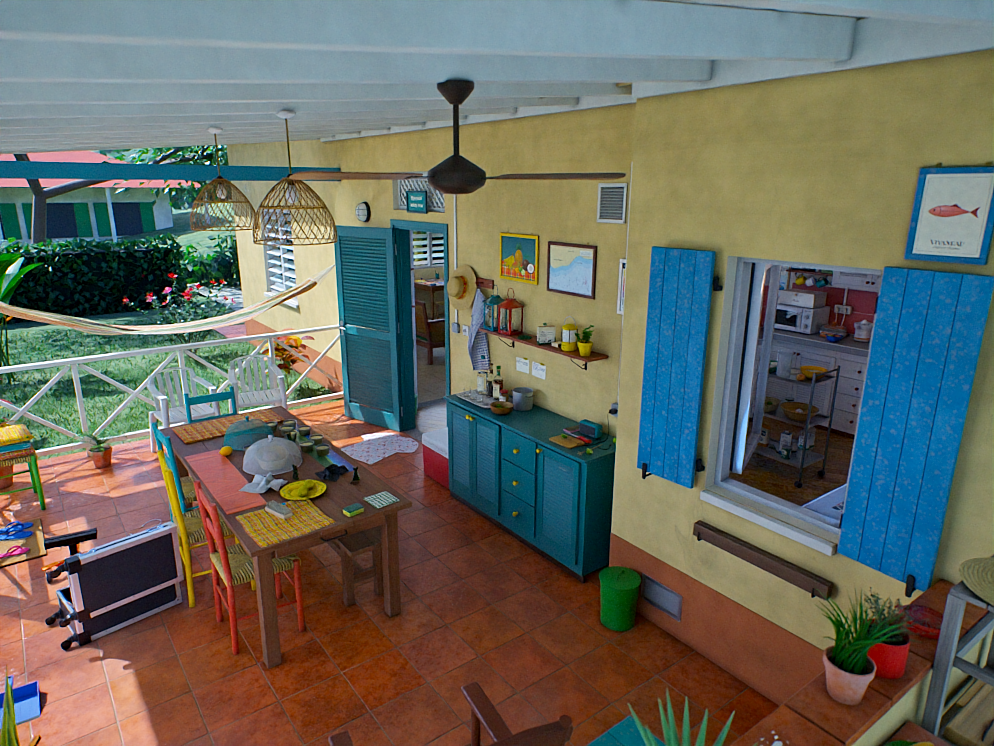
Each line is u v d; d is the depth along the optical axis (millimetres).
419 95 2828
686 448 3392
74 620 3677
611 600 3768
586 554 4222
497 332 4987
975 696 2318
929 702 2169
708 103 3063
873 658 2069
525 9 1629
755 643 3334
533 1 1637
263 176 6621
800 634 3126
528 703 3290
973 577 2099
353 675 3475
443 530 4919
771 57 2239
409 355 6732
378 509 3649
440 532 4890
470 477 5107
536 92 3181
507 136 4783
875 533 2687
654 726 3153
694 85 3060
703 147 3119
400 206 6290
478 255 5306
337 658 3599
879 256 2580
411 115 4140
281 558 3731
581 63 2535
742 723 3174
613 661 3576
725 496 3340
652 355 3456
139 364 9296
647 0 1857
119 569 3698
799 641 3132
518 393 4851
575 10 1718
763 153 2888
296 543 3360
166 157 15278
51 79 1607
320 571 4402
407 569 4423
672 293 3295
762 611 3274
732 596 3405
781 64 2725
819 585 2941
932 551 2517
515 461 4595
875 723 2001
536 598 4114
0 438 5025
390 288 6474
